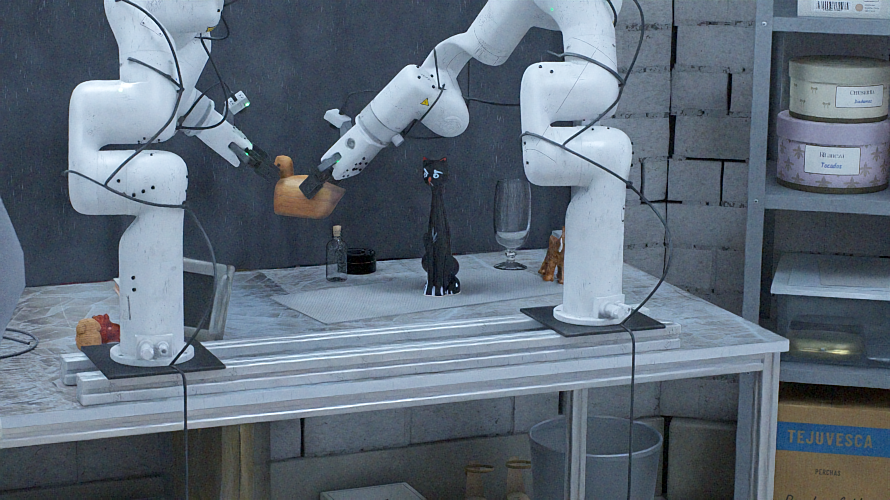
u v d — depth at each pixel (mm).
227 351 3357
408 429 4990
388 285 3926
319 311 3731
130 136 3209
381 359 3336
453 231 4201
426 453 5003
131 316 3219
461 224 4208
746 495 4732
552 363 3439
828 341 4700
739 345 3565
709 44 5036
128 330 3228
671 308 3800
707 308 3804
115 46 3876
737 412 5205
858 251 5062
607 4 3599
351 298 3826
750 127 5057
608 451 4741
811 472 4722
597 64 3479
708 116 5073
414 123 3831
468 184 4194
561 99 3462
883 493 4700
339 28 4017
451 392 3400
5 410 3144
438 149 4146
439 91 3783
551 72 3463
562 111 3474
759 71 4535
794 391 4801
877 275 4769
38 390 3247
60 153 3873
